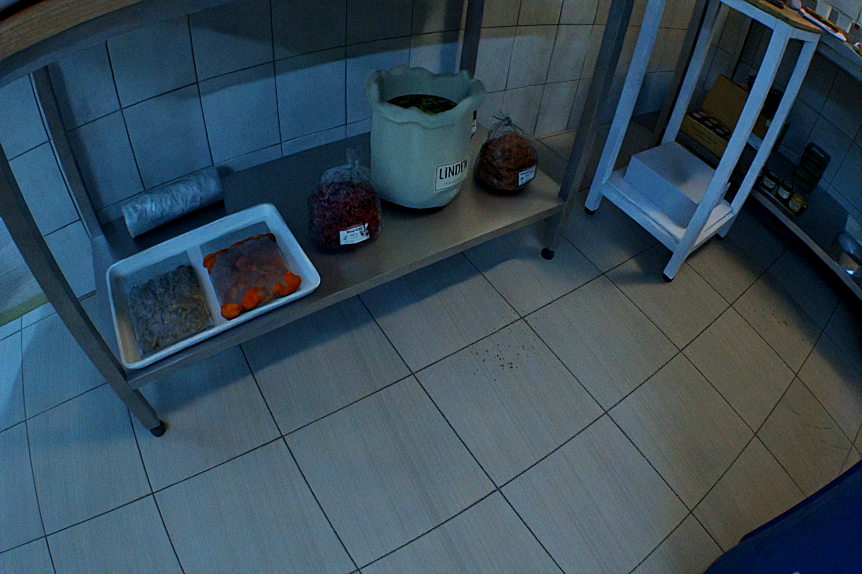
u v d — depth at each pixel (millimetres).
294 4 991
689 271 1446
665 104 1663
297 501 888
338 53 1164
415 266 1062
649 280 1397
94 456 864
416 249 1073
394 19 1176
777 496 928
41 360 995
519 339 1210
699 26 1372
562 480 967
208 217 1091
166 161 1082
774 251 1592
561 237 1358
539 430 1045
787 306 1391
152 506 822
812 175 1487
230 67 1017
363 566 816
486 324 1233
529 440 1027
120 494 821
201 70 975
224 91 1053
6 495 730
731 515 903
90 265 1116
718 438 1045
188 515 826
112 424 926
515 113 1717
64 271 1066
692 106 2105
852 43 1184
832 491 549
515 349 1188
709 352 1229
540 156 1790
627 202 1422
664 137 1606
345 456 967
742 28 1601
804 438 1042
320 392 1062
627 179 1465
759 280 1462
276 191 1172
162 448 914
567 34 1555
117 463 867
